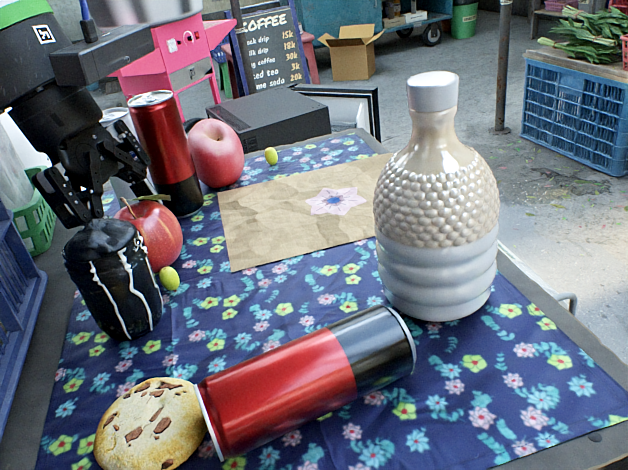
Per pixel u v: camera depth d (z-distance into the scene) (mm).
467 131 2759
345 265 535
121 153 552
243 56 2810
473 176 380
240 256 576
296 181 720
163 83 2281
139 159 590
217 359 444
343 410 380
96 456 361
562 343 404
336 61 3858
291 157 798
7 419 421
